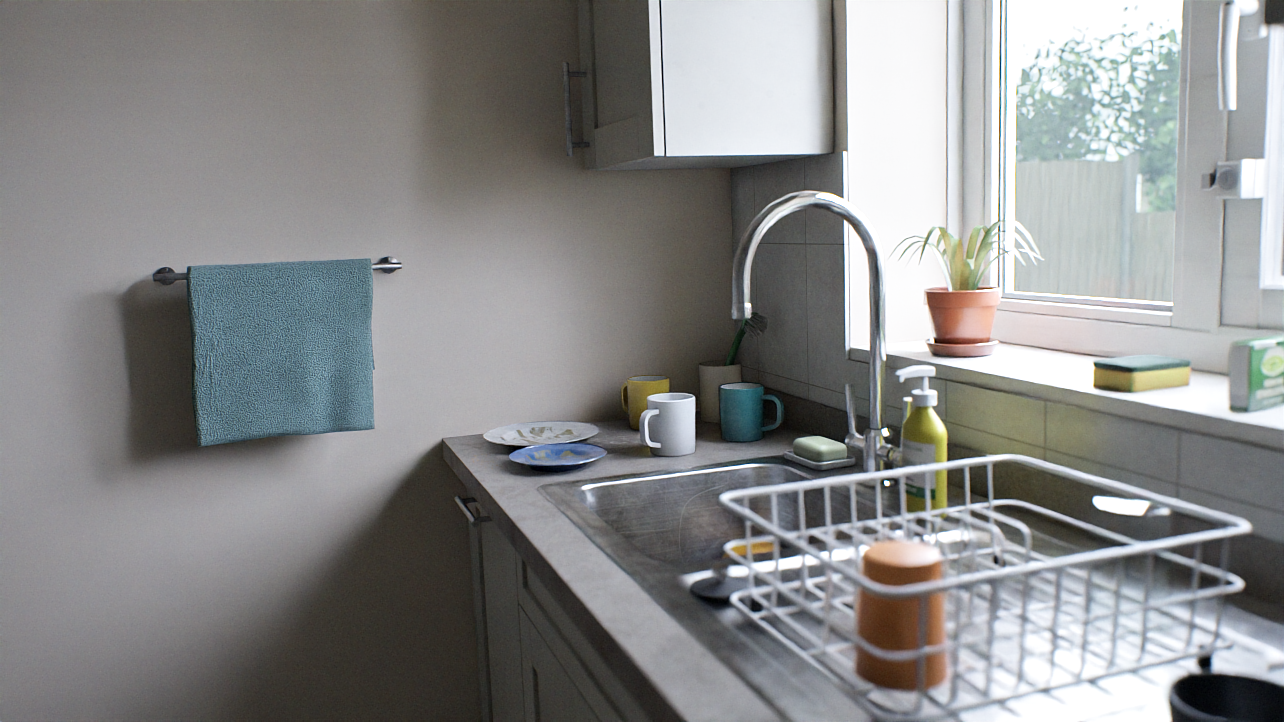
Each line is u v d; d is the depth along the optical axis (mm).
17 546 1717
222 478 1814
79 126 1677
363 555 1914
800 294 1838
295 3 1766
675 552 1585
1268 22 616
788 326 1891
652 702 877
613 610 1039
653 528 1570
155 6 1695
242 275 1706
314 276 1742
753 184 1979
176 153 1730
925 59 1695
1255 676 692
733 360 1963
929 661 791
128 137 1703
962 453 1427
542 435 1897
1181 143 1329
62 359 1708
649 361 2063
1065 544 1177
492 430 1897
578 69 1946
